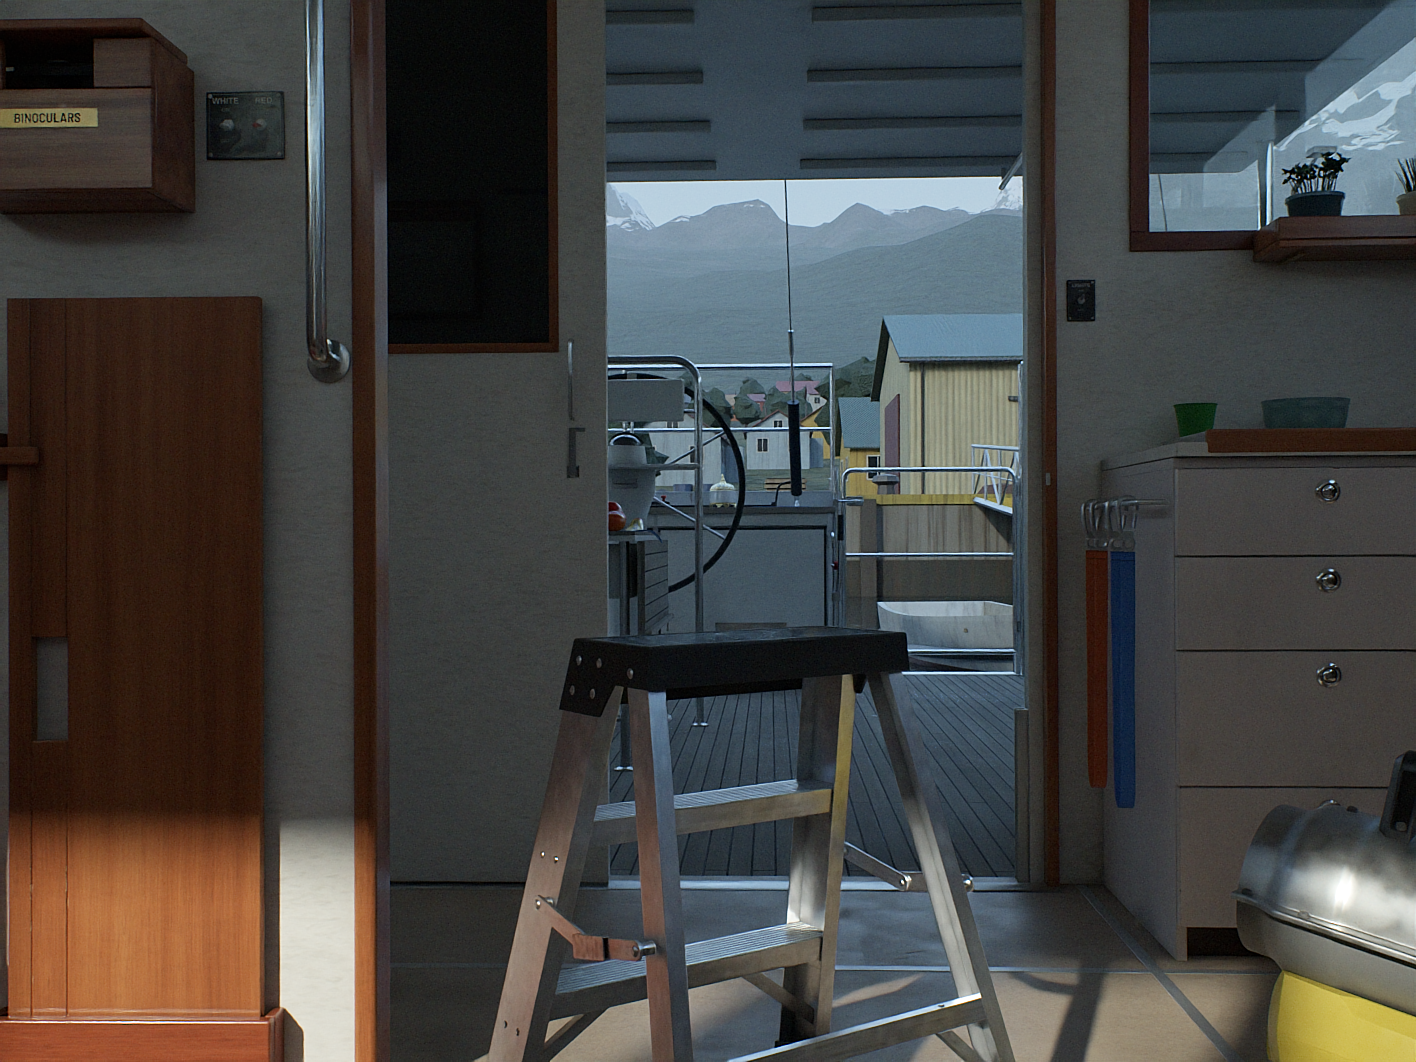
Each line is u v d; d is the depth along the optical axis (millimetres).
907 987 2242
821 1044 1458
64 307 1762
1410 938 1619
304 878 1779
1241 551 2357
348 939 1777
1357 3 4108
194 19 1785
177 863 1755
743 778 4169
